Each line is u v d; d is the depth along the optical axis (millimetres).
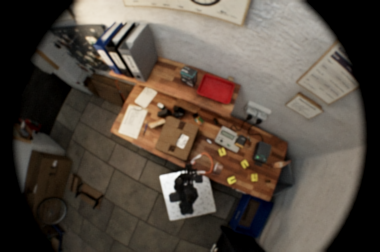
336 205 769
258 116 1101
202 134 1392
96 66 1568
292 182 1548
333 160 1032
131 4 555
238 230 1748
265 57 646
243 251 1217
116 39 669
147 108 1459
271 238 1430
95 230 1957
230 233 1707
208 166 1332
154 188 2108
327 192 961
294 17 360
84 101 2445
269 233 1525
